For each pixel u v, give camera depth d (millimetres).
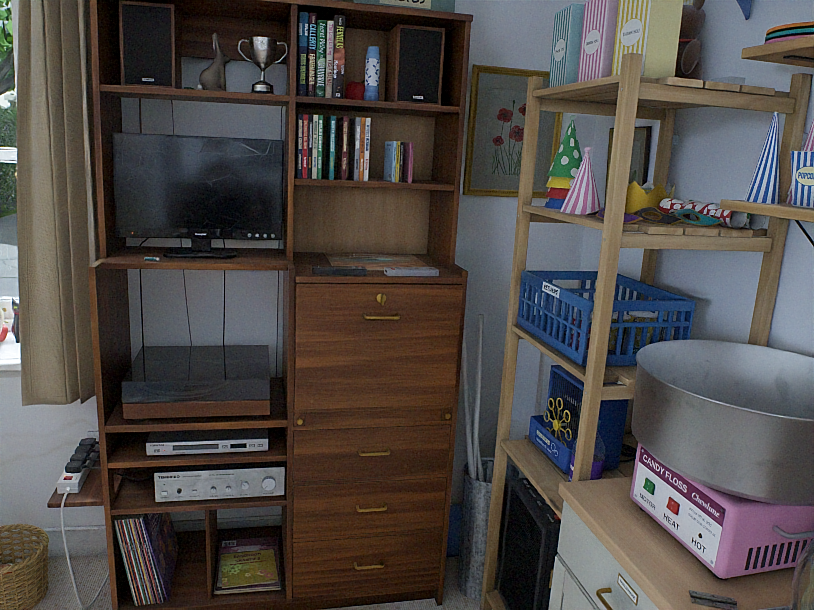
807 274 1483
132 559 1988
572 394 2051
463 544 2271
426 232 2368
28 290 2032
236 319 2324
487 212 2432
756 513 1122
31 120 1948
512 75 2308
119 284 2055
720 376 1477
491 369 2587
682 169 1936
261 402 1935
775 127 1330
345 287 1883
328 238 2296
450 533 2459
